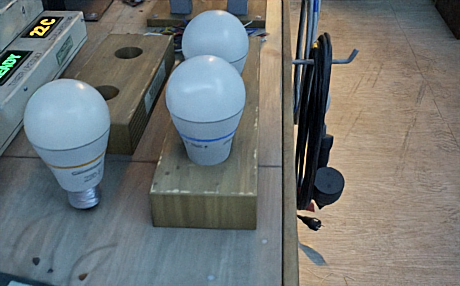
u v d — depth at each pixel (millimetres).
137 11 771
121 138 465
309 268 1490
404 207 1692
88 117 353
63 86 356
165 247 381
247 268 363
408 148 1959
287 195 427
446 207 1689
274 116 526
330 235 1595
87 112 353
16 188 440
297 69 1019
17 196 431
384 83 2374
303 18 963
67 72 613
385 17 3019
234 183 385
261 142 489
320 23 2963
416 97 2266
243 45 446
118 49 582
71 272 363
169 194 378
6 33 579
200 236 390
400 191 1757
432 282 1441
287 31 702
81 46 667
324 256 1526
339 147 1972
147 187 438
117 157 473
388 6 3161
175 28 677
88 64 552
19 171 459
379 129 2067
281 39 680
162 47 583
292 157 470
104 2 796
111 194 431
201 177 392
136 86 510
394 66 2511
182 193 378
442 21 2955
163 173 397
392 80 2396
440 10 3033
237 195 375
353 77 2427
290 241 385
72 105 349
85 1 801
